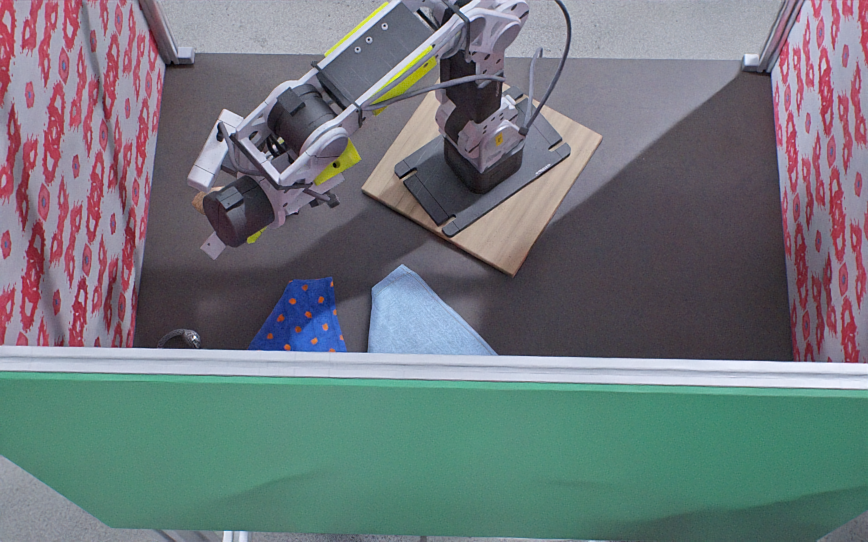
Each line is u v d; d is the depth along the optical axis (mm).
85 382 932
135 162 1623
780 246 1655
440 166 1684
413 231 1675
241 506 1384
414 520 1435
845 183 1393
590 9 2845
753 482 1189
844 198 1395
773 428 999
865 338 1313
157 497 1348
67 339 1360
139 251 1651
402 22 1252
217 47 2833
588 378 918
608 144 1714
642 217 1674
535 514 1378
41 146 1266
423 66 1254
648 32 2821
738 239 1660
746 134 1714
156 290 1654
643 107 1732
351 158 1302
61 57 1323
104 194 1487
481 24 1262
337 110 1742
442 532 1506
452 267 1656
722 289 1636
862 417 959
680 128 1720
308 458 1150
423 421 1011
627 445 1067
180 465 1194
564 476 1190
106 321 1506
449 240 1662
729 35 2813
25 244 1225
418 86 1753
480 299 1639
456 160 1642
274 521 1467
